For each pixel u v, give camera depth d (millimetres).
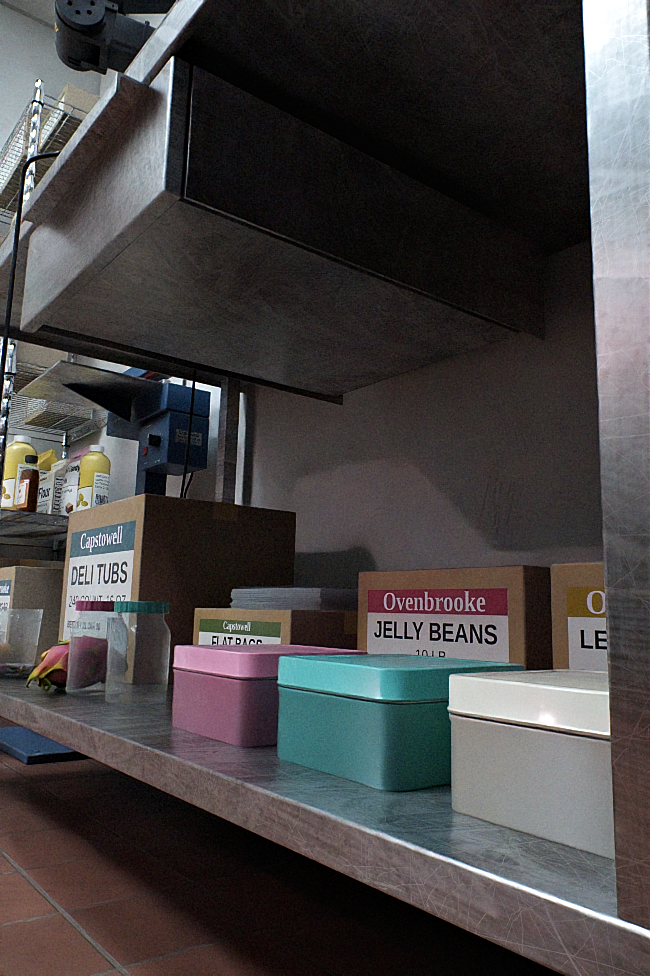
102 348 1608
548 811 396
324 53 745
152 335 1098
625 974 287
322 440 1563
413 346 1114
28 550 2746
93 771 1451
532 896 323
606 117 346
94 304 991
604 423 327
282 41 730
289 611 949
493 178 949
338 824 428
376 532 1390
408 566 1311
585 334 1081
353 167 864
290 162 806
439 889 364
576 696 390
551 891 321
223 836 1055
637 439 313
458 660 639
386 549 1362
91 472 2205
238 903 814
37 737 1696
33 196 960
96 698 961
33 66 2986
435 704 520
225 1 684
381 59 751
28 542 2750
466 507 1221
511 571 760
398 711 504
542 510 1102
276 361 1197
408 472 1341
